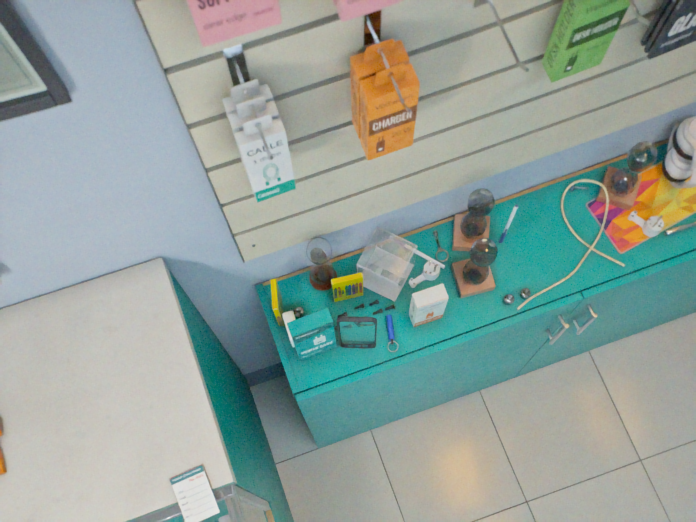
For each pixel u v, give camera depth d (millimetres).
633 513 1998
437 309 1327
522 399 2086
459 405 2084
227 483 1085
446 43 911
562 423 2066
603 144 1402
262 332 1701
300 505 2017
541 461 2038
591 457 2039
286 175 907
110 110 832
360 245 1428
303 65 849
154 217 1072
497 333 1417
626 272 1408
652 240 1424
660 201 1443
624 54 1091
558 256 1419
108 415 1115
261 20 700
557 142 1281
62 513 1077
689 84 1265
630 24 1029
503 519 1999
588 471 2029
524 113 1142
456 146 1161
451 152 1173
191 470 1087
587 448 2046
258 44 796
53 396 1124
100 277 1174
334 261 1425
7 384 1130
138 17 727
